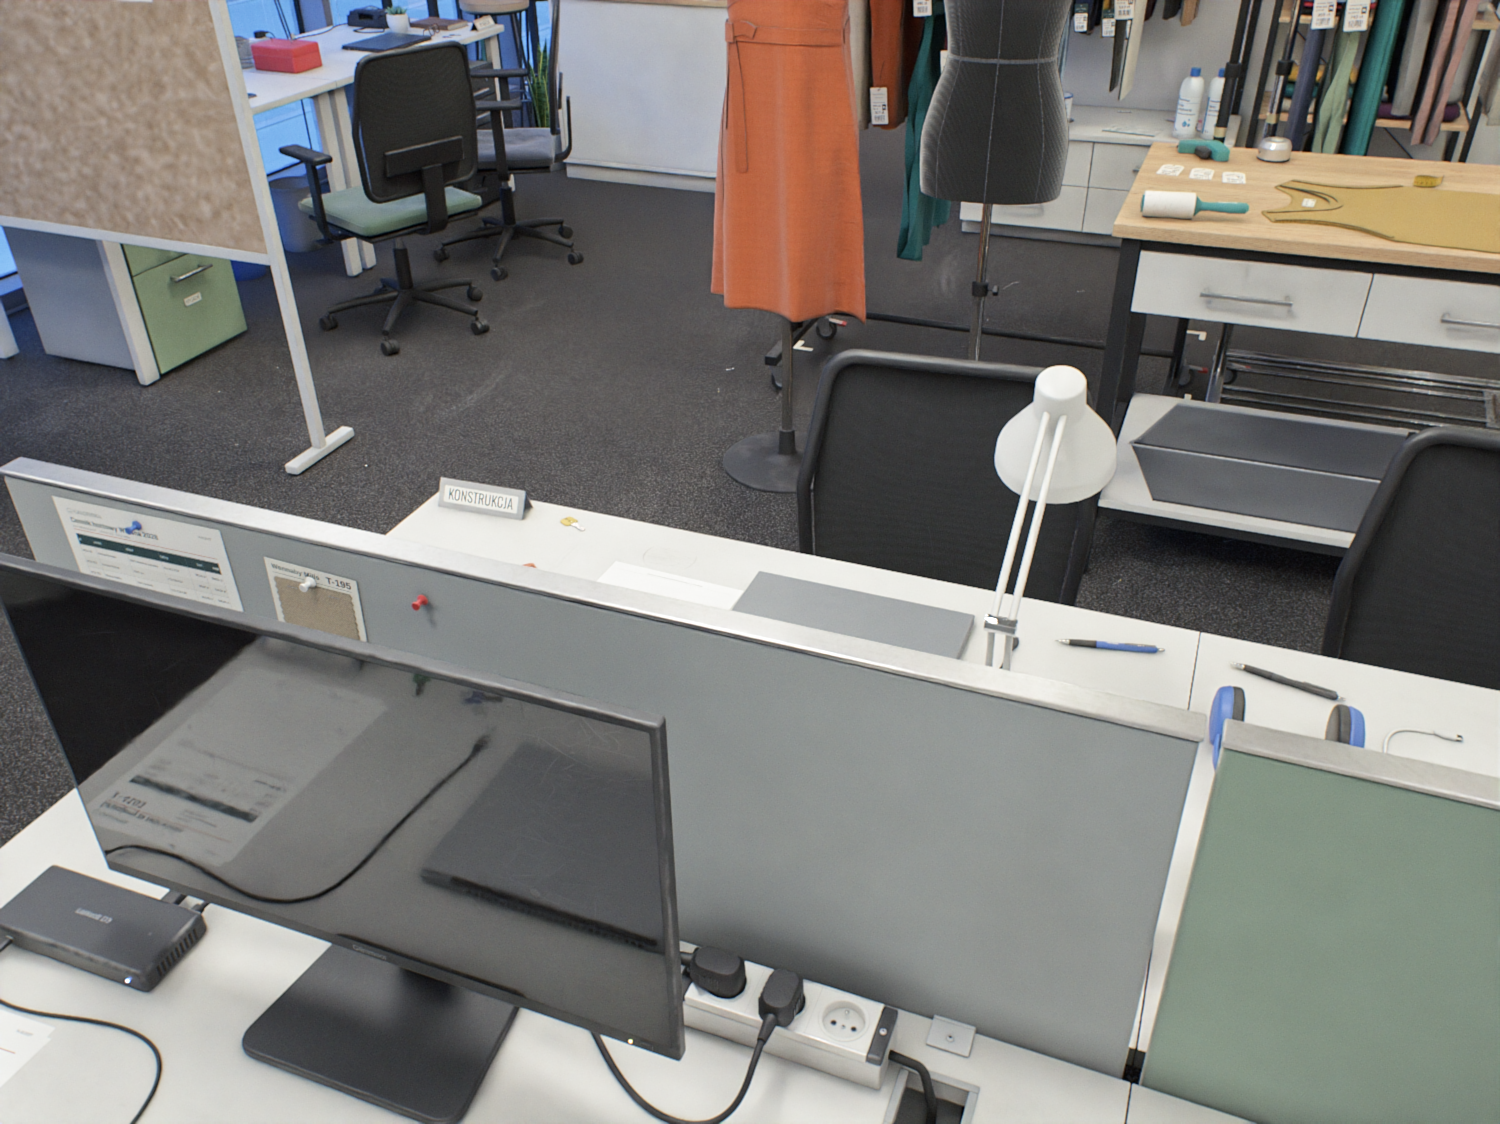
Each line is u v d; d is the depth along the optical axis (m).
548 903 0.997
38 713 2.764
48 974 1.254
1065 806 1.007
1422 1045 0.998
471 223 5.640
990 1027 1.176
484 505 2.000
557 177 6.244
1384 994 0.986
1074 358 4.312
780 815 1.135
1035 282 4.934
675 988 0.995
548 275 5.067
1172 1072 1.117
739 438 3.837
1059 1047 1.155
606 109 5.972
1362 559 1.783
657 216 5.702
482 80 5.602
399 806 1.004
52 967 1.262
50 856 1.388
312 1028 1.179
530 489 3.582
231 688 1.005
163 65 3.236
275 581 1.224
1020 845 1.047
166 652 1.012
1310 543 2.924
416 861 1.035
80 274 4.117
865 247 5.312
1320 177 2.943
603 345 4.458
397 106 4.012
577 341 4.491
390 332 4.398
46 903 1.292
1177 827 0.979
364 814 1.028
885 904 1.144
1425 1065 1.007
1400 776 0.888
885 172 6.255
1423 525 1.751
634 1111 1.117
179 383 4.215
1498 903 0.907
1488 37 4.782
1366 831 0.916
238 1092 1.140
